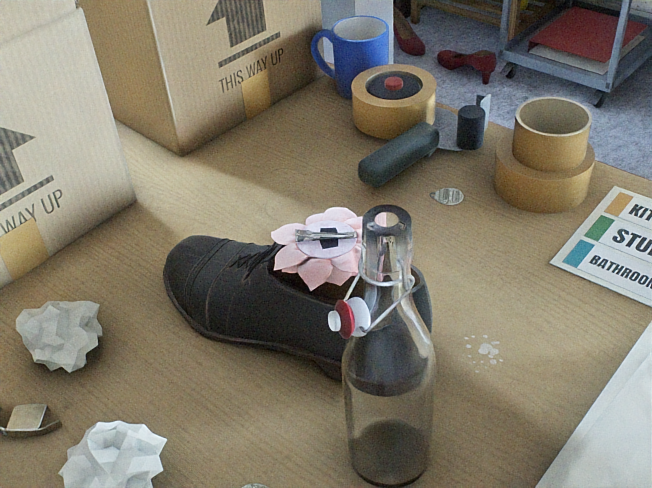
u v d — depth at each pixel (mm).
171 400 706
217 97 1006
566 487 591
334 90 1113
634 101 2436
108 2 922
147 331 774
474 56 2531
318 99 1097
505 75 2535
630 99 2447
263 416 686
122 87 1017
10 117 761
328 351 691
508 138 908
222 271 746
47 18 750
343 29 1078
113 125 866
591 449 615
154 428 684
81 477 598
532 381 697
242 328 732
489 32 2856
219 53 975
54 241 865
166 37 904
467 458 641
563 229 852
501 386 695
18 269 841
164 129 996
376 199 913
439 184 928
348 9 1630
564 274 798
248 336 736
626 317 748
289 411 689
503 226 862
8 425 684
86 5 965
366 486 627
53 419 698
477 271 810
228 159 996
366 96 980
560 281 791
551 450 642
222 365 734
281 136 1030
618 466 602
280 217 899
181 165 993
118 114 1071
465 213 883
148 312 794
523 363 713
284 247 671
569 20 2619
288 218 897
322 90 1115
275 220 895
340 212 706
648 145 2252
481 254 829
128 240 884
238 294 714
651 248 817
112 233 896
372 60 1040
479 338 740
